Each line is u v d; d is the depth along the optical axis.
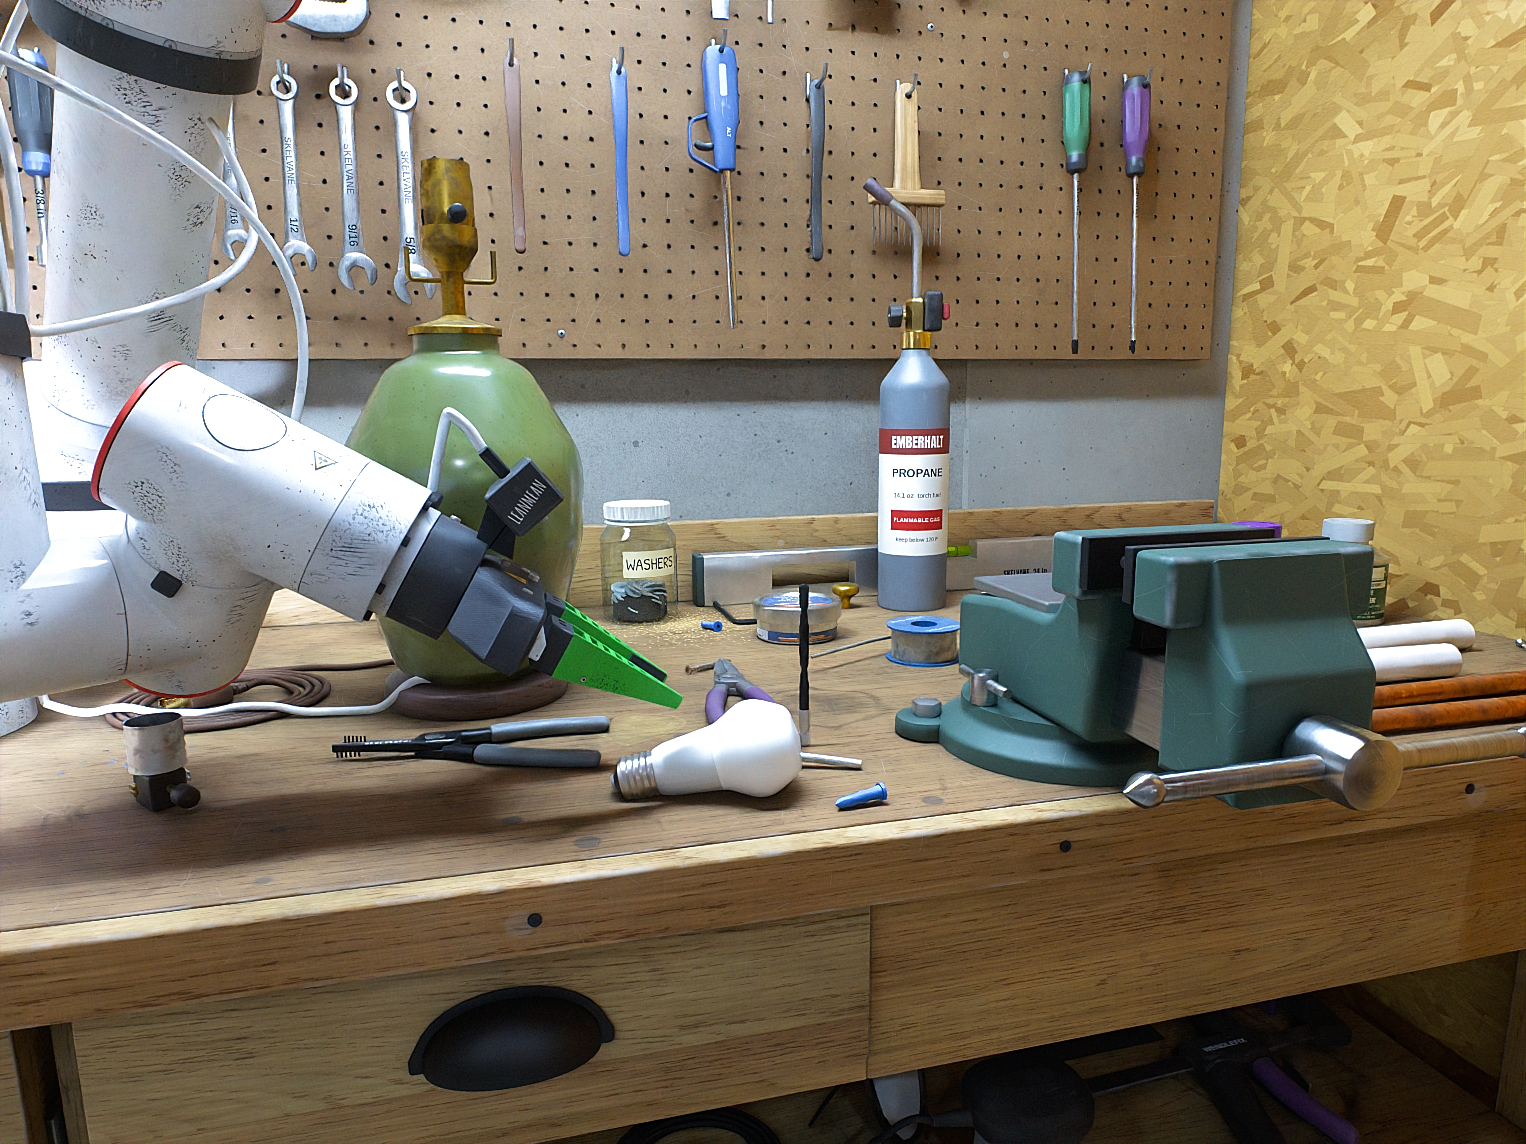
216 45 0.563
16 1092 0.458
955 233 1.119
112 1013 0.425
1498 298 0.921
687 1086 0.548
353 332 0.976
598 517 1.095
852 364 1.140
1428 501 1.003
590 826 0.524
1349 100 1.066
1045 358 1.173
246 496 0.474
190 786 0.538
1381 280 1.041
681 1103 0.560
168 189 0.606
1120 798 0.554
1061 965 0.613
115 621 0.504
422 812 0.544
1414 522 1.020
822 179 1.070
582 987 0.522
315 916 0.440
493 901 0.460
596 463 1.084
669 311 1.052
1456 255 0.959
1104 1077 0.900
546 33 0.975
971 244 1.126
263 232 0.568
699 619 1.020
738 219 1.054
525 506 0.484
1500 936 0.710
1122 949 0.623
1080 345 1.182
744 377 1.110
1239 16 1.191
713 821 0.529
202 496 0.471
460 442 0.655
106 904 0.446
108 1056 0.466
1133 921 0.621
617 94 0.967
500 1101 0.521
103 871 0.478
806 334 1.094
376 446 0.660
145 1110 0.474
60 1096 0.503
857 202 1.084
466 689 0.706
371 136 0.951
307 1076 0.492
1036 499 1.231
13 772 0.609
